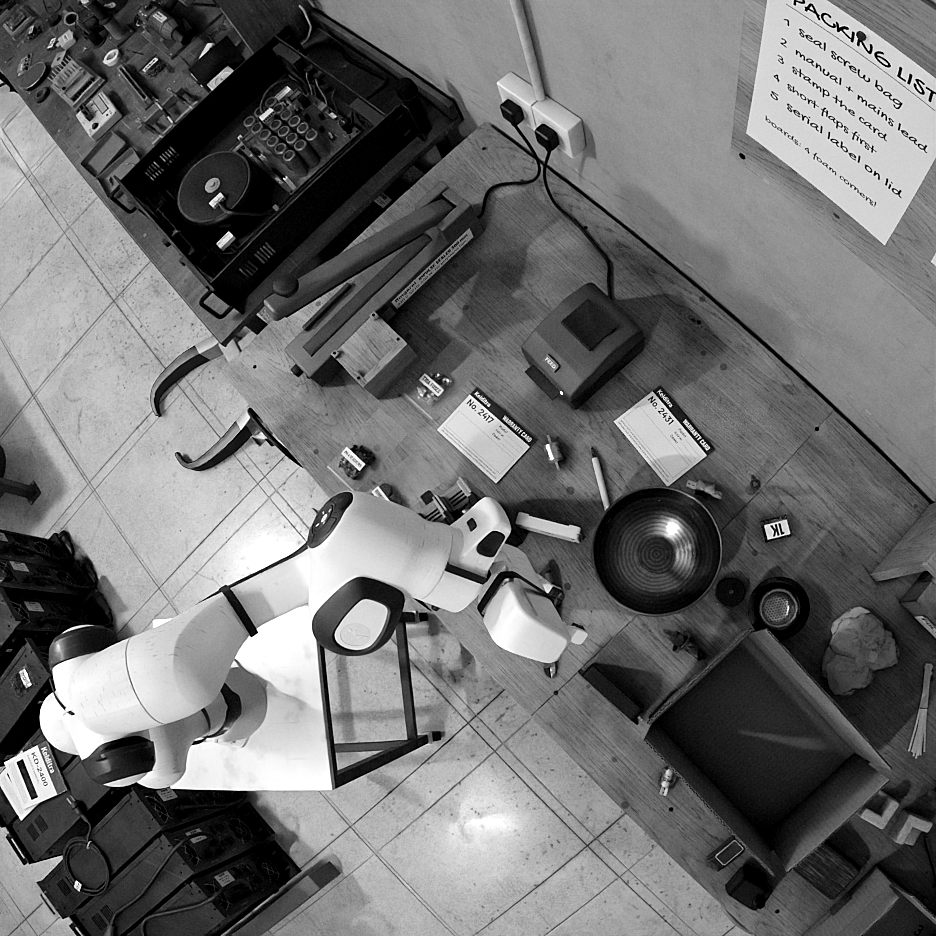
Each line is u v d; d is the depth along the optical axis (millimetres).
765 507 1381
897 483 1338
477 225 1549
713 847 1276
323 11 1844
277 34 1757
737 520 1387
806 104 763
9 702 2036
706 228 1266
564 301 1394
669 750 1185
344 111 1810
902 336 1005
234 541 2507
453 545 849
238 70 1763
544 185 1592
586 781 2151
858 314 1067
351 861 2228
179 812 2021
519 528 1462
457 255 1582
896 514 1328
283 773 1513
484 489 1489
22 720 2048
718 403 1435
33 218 3017
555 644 837
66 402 2764
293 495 2497
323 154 1766
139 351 2733
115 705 815
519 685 1405
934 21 507
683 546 1390
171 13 1944
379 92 1814
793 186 926
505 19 1173
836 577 1330
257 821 2279
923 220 752
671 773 1294
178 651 833
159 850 1857
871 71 631
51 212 2997
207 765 1547
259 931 2064
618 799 1329
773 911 1225
